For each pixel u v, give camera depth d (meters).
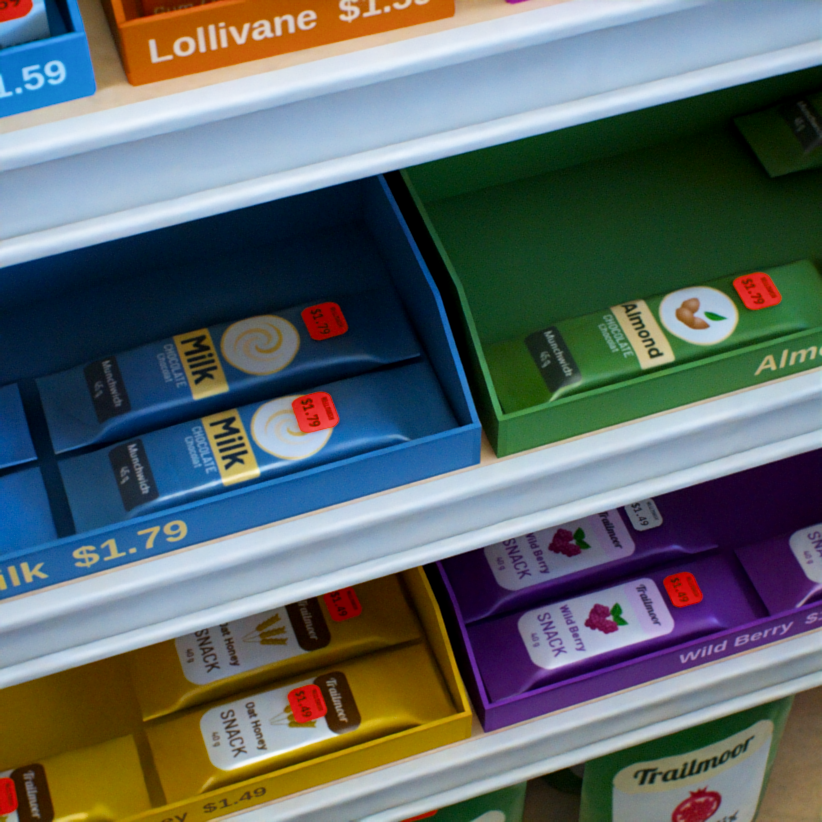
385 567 0.589
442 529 0.594
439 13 0.432
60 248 0.430
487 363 0.592
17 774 0.702
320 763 0.703
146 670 0.738
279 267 0.631
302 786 0.712
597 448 0.582
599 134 0.653
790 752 0.988
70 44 0.404
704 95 0.656
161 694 0.731
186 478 0.556
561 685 0.721
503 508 0.597
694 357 0.588
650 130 0.661
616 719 0.754
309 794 0.714
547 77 0.451
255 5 0.412
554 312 0.616
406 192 0.604
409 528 0.588
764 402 0.594
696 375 0.582
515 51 0.440
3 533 0.549
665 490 0.610
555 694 0.724
